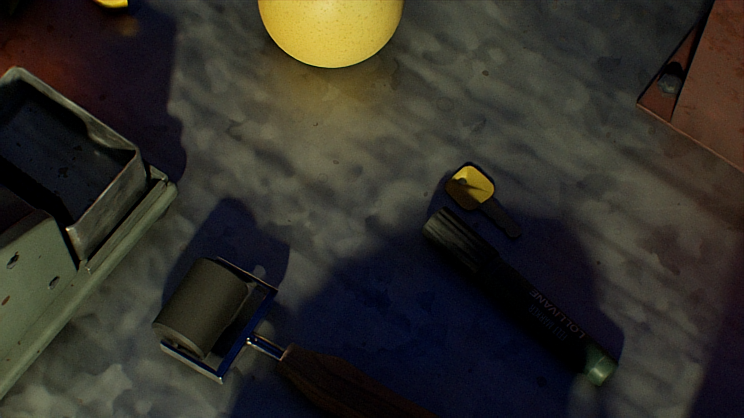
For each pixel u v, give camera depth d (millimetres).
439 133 961
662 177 950
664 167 952
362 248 932
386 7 931
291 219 939
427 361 905
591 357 887
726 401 896
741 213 940
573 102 969
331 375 871
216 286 887
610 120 964
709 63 881
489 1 996
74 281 903
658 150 956
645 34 987
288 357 881
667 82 961
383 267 927
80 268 906
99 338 911
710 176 950
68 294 900
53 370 903
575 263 928
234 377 902
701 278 925
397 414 865
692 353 907
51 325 893
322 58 941
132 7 995
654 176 950
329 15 917
